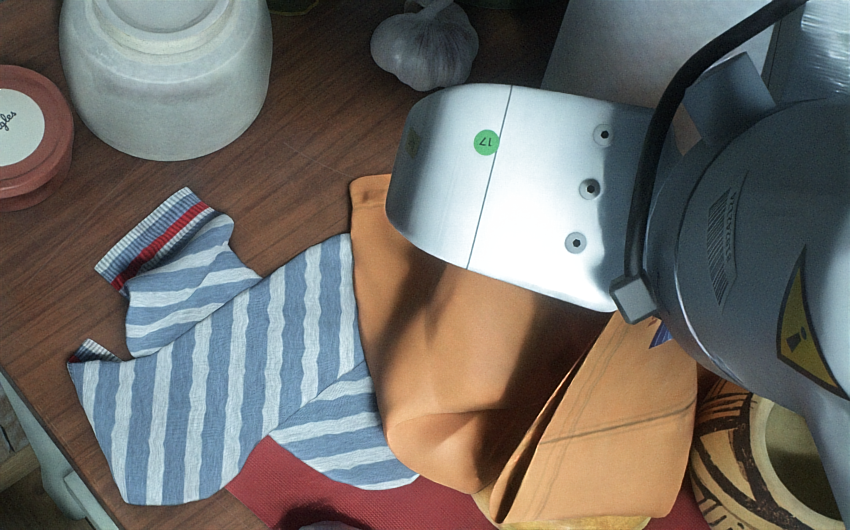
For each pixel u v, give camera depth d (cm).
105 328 68.1
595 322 58.1
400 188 40.0
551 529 61.6
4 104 69.6
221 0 66.4
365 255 69.0
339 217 71.2
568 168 36.1
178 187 71.5
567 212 36.3
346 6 76.4
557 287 36.7
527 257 36.5
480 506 63.3
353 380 67.3
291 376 67.0
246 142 72.7
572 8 66.2
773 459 66.1
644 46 60.8
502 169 36.2
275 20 75.8
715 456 60.3
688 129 64.6
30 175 67.9
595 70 65.0
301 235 70.7
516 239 36.4
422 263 68.3
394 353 63.5
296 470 65.6
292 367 67.2
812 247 23.6
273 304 68.5
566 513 58.9
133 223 70.5
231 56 67.0
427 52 71.1
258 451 65.9
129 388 66.1
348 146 72.9
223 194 71.4
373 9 76.4
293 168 72.2
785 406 29.4
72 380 66.4
